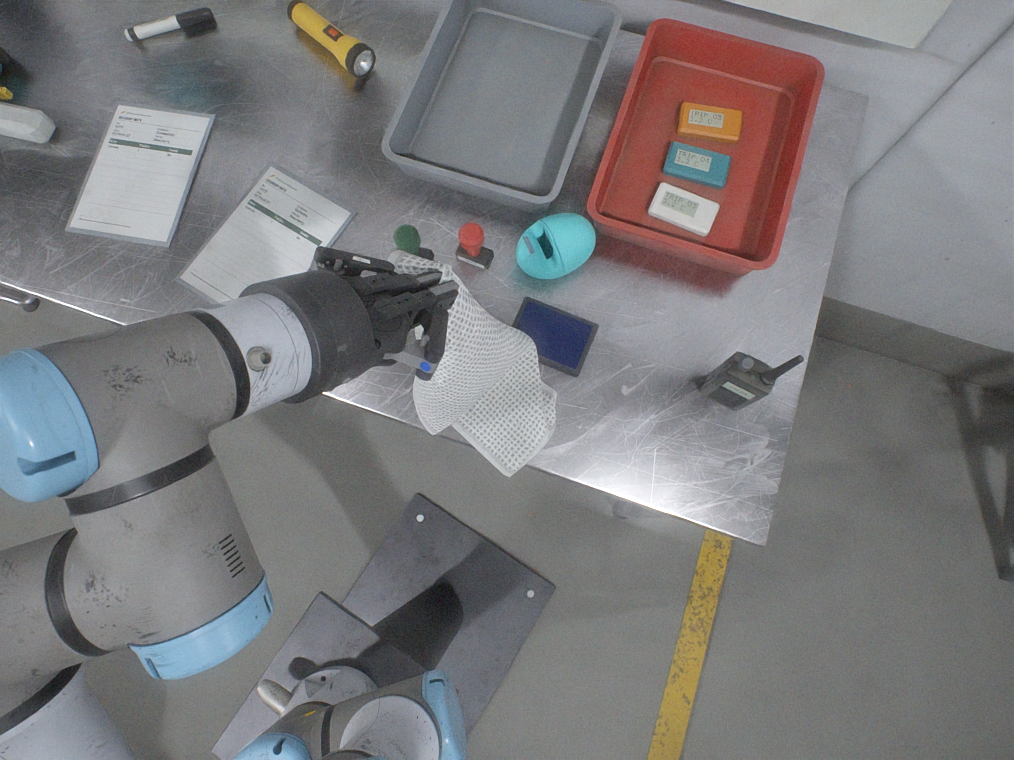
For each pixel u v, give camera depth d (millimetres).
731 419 779
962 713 1504
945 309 1414
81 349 252
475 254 816
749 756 1487
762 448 769
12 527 1659
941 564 1594
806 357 798
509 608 1572
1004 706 1506
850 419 1697
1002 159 961
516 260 841
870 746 1489
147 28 933
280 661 750
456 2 895
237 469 1689
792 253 837
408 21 949
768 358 799
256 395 311
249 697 740
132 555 257
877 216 1188
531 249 759
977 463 1660
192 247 854
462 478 1673
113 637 266
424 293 444
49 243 860
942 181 1047
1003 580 1582
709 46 877
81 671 304
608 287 828
